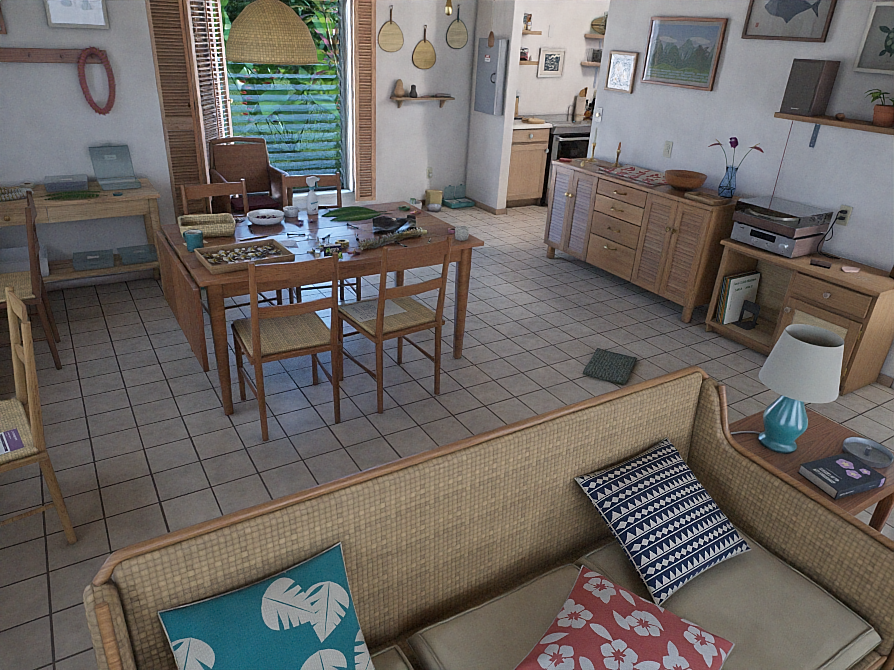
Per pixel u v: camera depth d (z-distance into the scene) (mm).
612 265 4935
